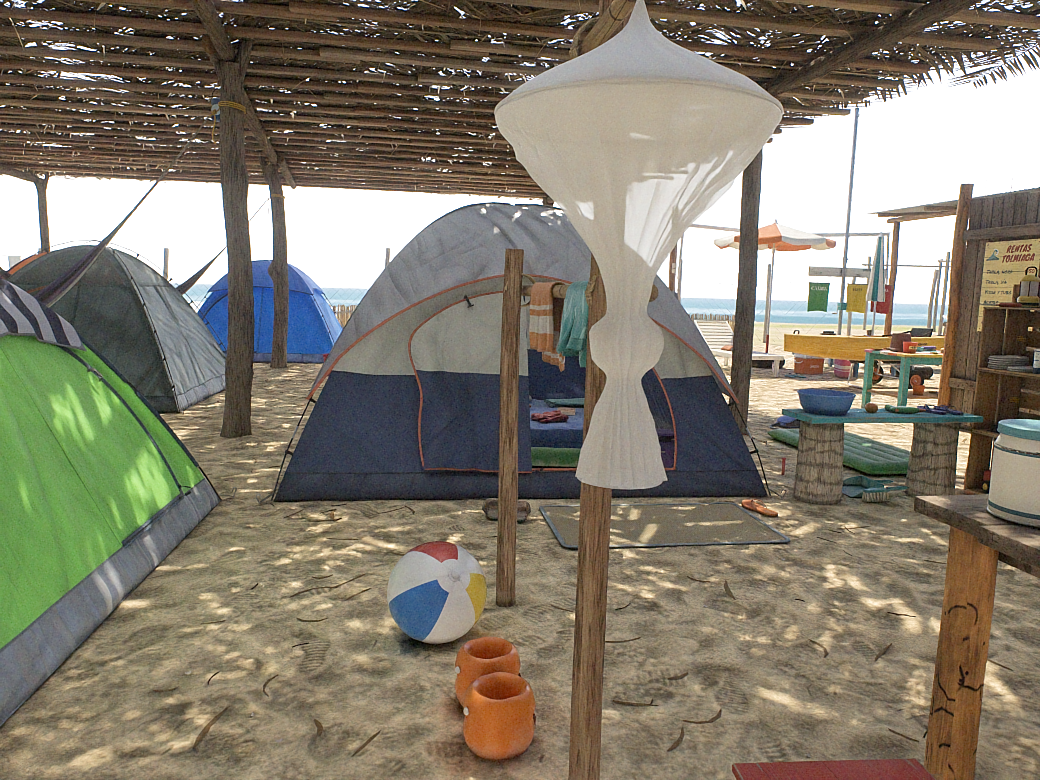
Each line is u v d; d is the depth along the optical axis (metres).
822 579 2.871
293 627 2.354
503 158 9.062
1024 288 3.938
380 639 2.287
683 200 1.081
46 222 10.998
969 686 1.160
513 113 1.047
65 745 1.723
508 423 2.463
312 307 10.680
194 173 10.757
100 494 2.670
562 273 4.249
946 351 6.538
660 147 0.989
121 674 2.037
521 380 4.048
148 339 6.315
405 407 3.945
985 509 1.145
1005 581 2.916
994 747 1.820
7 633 1.936
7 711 1.823
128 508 2.812
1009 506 1.072
